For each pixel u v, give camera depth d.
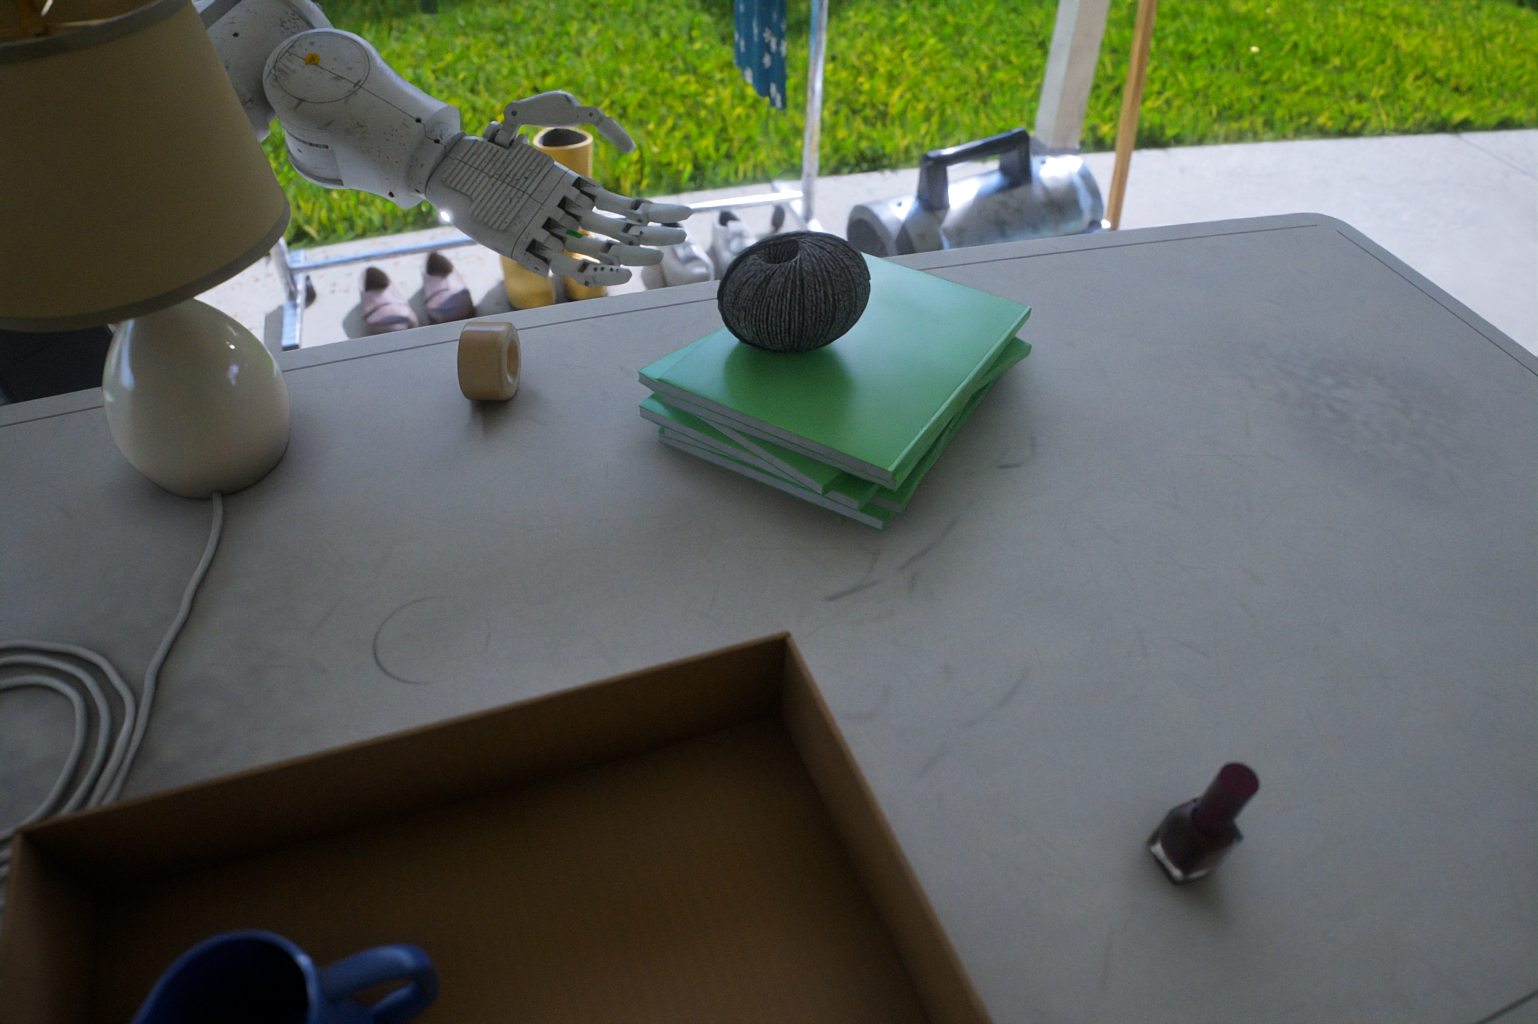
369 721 0.513
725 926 0.438
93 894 0.423
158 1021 0.323
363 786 0.438
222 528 0.611
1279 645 0.575
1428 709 0.543
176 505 0.624
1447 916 0.451
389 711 0.519
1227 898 0.459
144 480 0.640
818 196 2.561
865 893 0.452
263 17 0.605
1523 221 2.765
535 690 0.534
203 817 0.413
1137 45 2.206
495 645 0.554
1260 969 0.433
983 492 0.662
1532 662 0.570
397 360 0.746
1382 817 0.491
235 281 2.192
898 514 0.644
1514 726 0.535
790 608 0.583
